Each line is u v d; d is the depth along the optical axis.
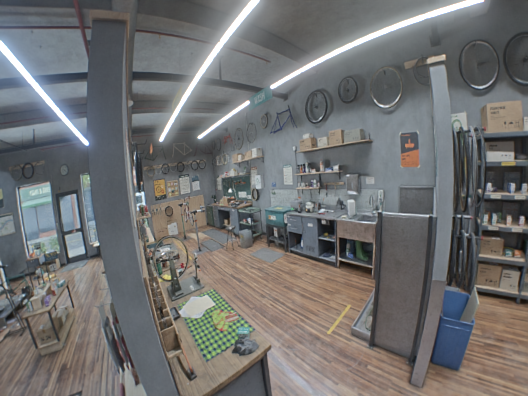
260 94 3.172
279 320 2.657
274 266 4.367
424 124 2.639
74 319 2.338
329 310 2.684
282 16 2.737
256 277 3.973
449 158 1.012
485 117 1.664
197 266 1.945
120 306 0.552
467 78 1.920
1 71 1.246
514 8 1.105
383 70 3.032
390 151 3.216
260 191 6.566
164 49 2.917
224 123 7.983
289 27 3.035
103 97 0.496
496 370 0.928
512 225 1.469
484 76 1.700
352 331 2.142
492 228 1.672
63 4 1.022
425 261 1.389
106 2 1.352
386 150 3.276
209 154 9.174
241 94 5.949
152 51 2.844
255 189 6.607
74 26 1.267
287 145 5.318
